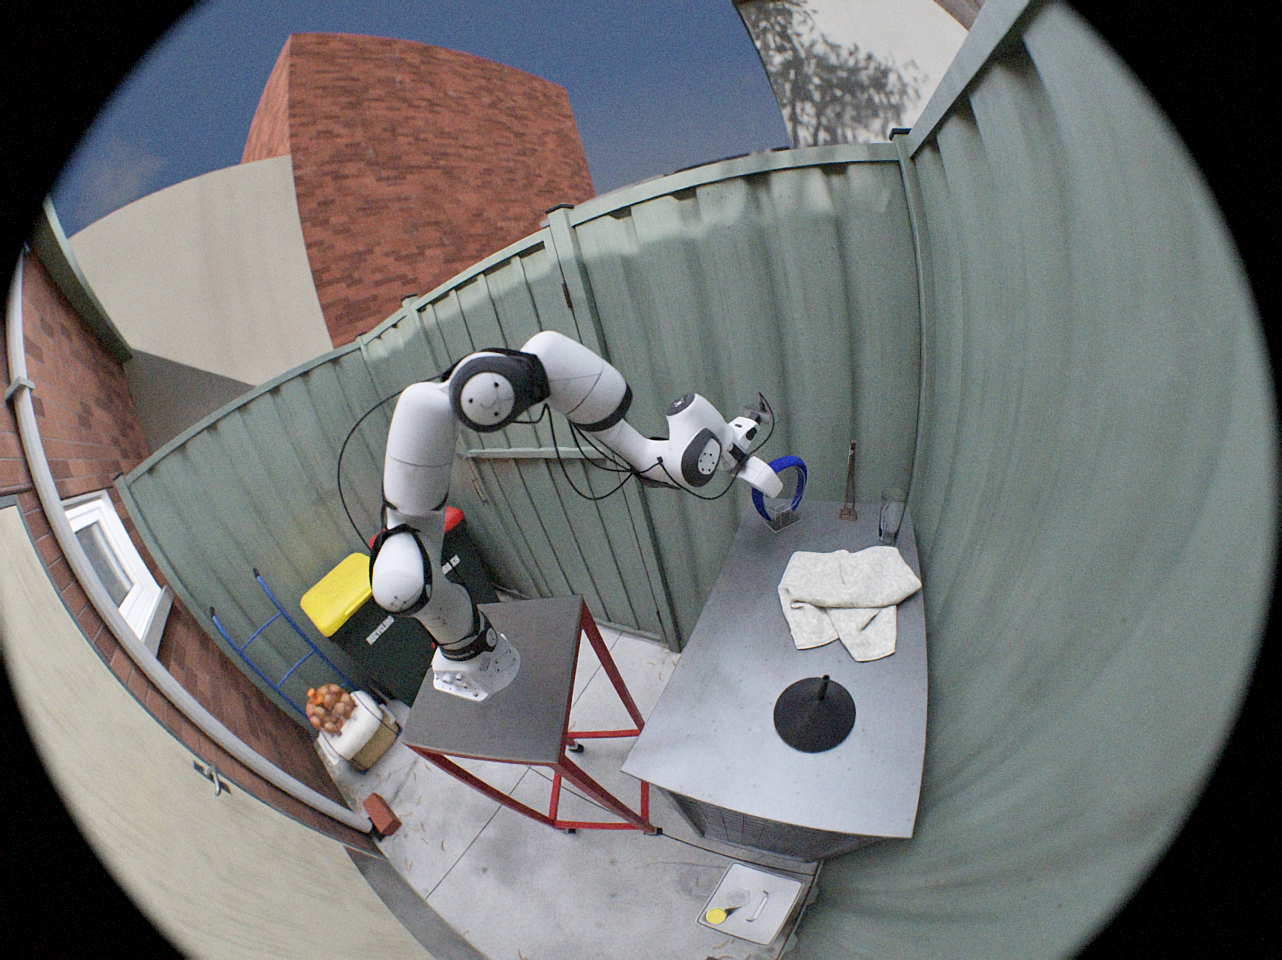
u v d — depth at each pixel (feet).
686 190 2.469
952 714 1.181
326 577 5.027
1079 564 0.518
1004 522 1.089
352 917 1.075
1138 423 0.275
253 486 4.159
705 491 3.996
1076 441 0.565
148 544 2.262
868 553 2.175
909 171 1.478
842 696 1.532
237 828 0.948
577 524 5.355
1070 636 0.508
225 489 3.681
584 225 2.959
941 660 1.577
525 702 2.095
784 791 1.272
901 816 0.920
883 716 1.412
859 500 3.235
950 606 1.642
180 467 2.893
